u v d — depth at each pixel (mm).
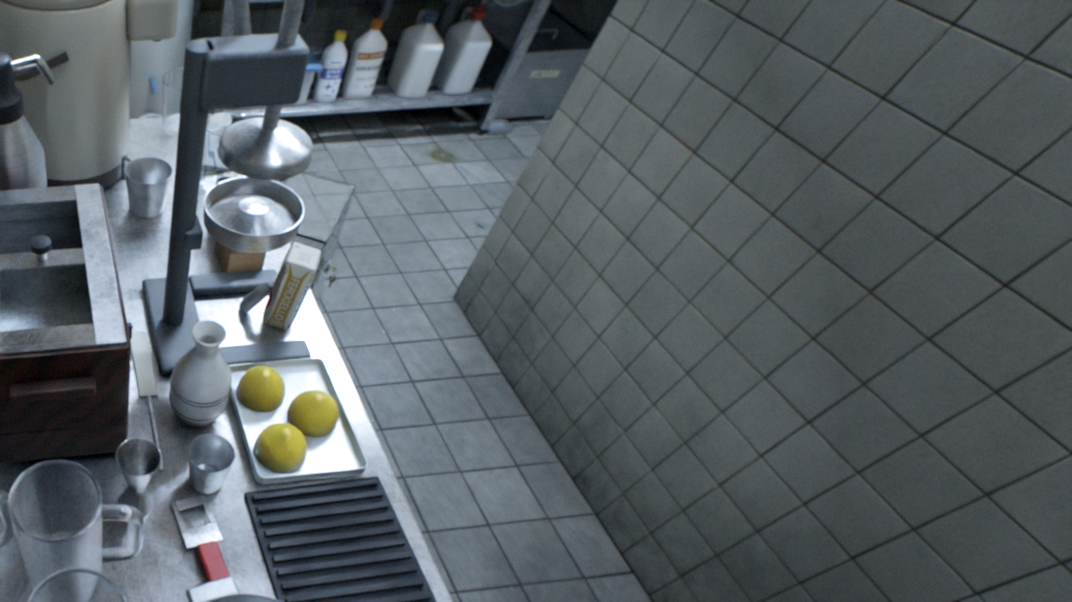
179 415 718
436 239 2250
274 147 617
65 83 877
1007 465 874
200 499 667
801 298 1098
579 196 1537
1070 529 824
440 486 1630
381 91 2591
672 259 1320
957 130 892
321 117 2774
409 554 625
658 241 1347
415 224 2304
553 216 1622
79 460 708
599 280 1502
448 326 1982
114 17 844
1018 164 839
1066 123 797
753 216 1161
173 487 685
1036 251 831
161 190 942
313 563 626
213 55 553
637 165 1379
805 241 1086
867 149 992
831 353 1062
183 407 702
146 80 2452
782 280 1124
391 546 633
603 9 2497
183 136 619
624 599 1444
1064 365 816
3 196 713
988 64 858
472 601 1445
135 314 850
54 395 589
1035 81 819
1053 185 812
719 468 1264
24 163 764
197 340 641
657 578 1422
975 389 898
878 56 969
